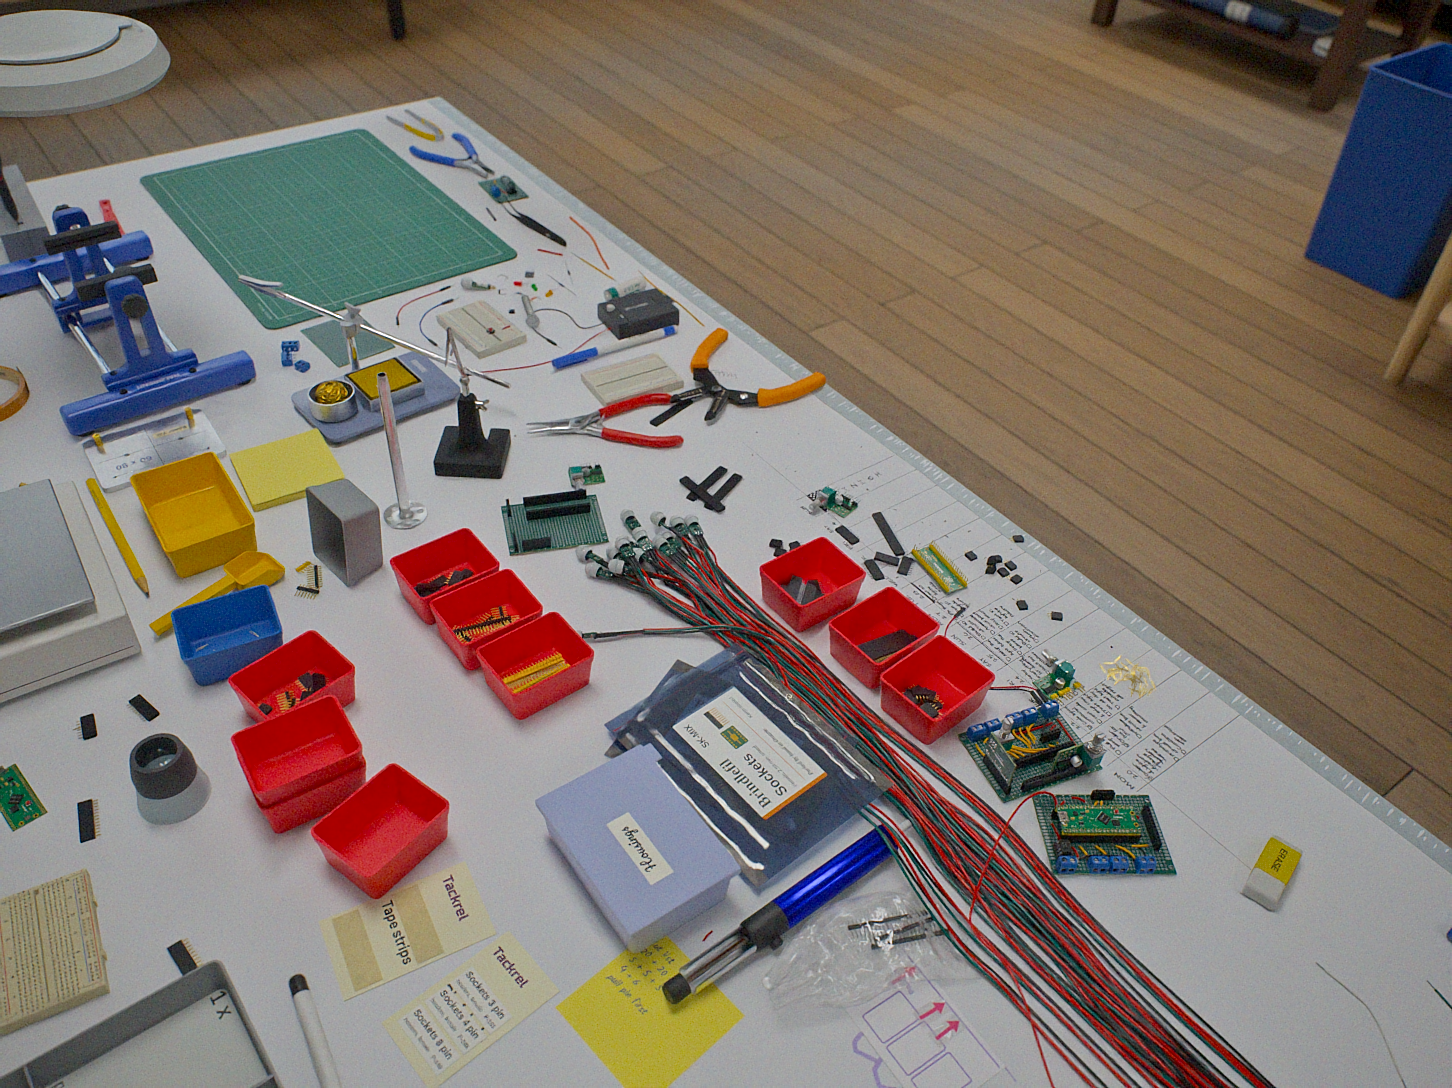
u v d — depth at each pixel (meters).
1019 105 3.678
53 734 0.782
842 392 2.447
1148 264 2.937
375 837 0.734
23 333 1.132
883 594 0.881
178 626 0.826
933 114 3.588
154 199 1.348
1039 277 2.858
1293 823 0.780
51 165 3.029
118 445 1.003
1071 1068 0.650
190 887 0.704
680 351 1.168
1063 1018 0.667
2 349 1.110
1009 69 3.910
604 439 1.054
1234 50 4.169
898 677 0.834
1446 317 2.512
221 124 3.268
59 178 1.374
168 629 0.849
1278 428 2.431
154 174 1.388
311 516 0.902
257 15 3.922
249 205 1.343
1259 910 0.730
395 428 0.903
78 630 0.795
